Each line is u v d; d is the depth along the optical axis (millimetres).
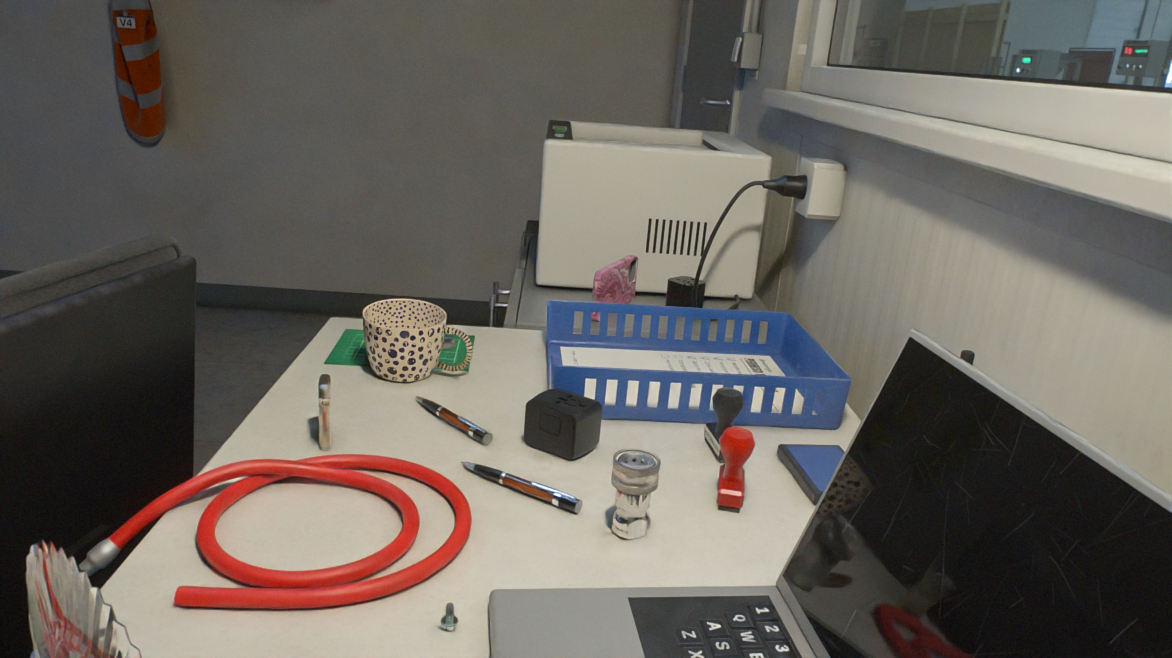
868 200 1182
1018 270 795
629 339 1202
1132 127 687
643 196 1450
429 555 669
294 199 3386
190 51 3205
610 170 1435
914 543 528
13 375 732
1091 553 410
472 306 3537
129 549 950
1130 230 642
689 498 812
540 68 3249
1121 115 701
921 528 527
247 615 605
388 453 854
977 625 460
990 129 899
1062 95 785
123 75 3124
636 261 1455
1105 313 667
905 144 975
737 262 1489
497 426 932
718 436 898
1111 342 658
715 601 635
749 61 1876
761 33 1860
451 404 979
